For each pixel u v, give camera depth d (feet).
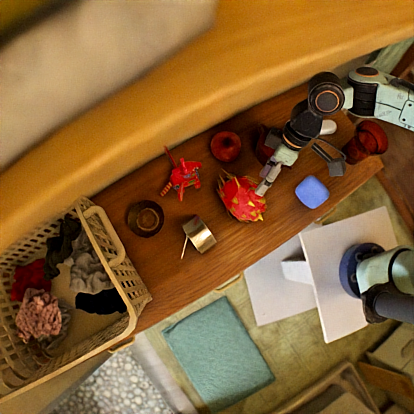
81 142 0.254
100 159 0.252
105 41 0.191
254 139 1.963
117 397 3.594
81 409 3.476
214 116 0.308
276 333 3.964
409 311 1.053
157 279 1.683
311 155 1.941
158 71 0.280
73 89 0.204
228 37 0.297
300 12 0.320
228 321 3.973
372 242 2.010
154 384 3.680
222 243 1.755
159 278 1.685
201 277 1.694
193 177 1.649
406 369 2.681
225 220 1.796
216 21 0.307
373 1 0.350
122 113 0.264
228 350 3.844
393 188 4.682
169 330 3.918
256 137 1.968
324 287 2.047
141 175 1.871
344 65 2.238
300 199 1.776
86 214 1.132
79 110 0.233
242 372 3.742
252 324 4.004
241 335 3.913
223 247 1.748
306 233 2.168
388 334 3.913
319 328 3.980
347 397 2.975
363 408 2.564
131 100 0.268
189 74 0.278
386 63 1.889
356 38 0.312
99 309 1.490
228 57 0.287
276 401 3.628
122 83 0.241
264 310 4.026
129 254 1.722
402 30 0.343
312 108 0.949
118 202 1.815
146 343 3.869
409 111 0.726
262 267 4.213
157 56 0.239
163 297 1.653
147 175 1.872
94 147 0.253
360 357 3.814
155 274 1.692
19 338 1.347
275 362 3.827
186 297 1.657
